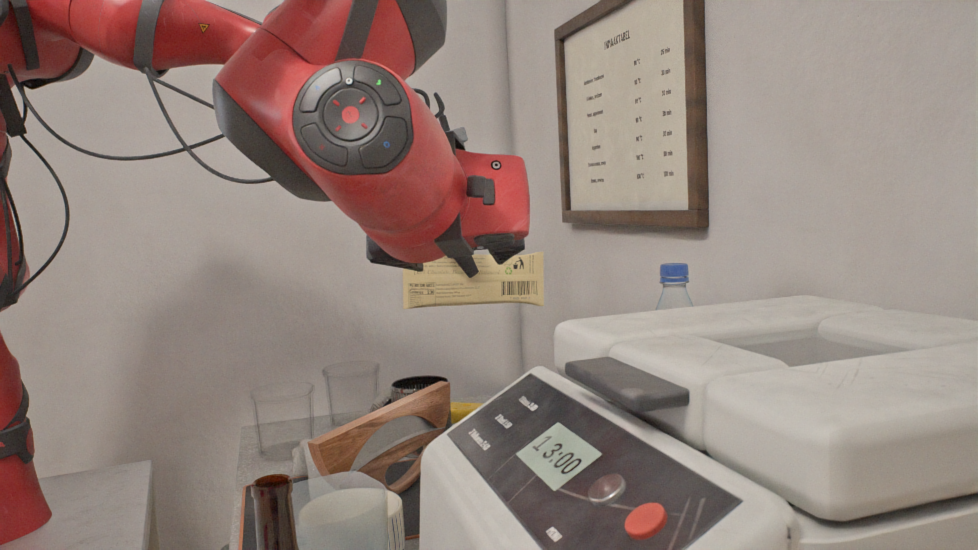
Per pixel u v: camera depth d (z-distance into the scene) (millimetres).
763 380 336
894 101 644
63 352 1393
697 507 296
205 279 1457
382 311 1567
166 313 1441
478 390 1647
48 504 1065
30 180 1353
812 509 284
